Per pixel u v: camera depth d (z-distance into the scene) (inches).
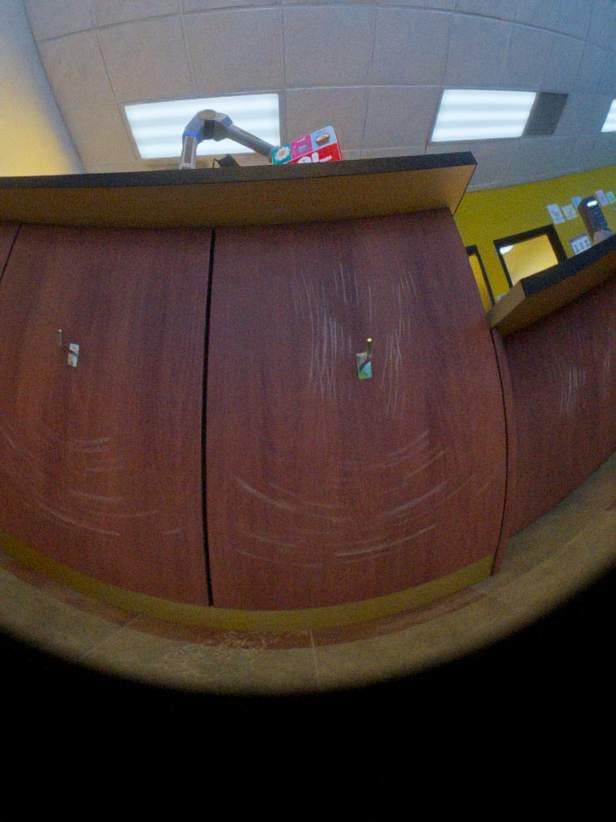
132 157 113.81
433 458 11.87
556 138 110.12
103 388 17.56
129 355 19.80
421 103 100.73
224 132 42.98
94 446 13.68
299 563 6.15
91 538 6.01
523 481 8.10
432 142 110.80
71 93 96.23
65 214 27.70
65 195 25.99
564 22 75.16
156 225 28.29
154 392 17.76
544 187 124.93
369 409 16.08
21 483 8.36
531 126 106.86
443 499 8.54
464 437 12.39
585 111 99.47
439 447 12.45
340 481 12.10
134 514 9.42
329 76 95.17
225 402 17.38
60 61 88.67
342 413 16.17
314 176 24.65
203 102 100.18
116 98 98.63
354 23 84.54
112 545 6.02
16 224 28.72
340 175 24.59
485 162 118.24
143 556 5.76
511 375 19.19
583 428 8.64
